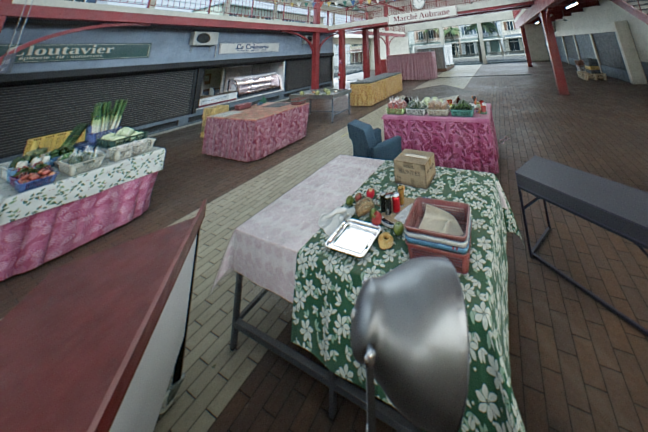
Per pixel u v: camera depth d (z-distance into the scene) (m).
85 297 1.142
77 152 3.256
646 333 1.518
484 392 1.005
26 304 1.132
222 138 5.151
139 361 0.878
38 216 2.563
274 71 12.362
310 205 2.015
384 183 2.248
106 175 3.023
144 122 7.177
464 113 3.890
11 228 2.419
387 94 9.986
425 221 1.594
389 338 0.666
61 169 2.961
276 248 1.617
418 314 0.699
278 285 1.547
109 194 3.018
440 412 0.606
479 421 0.987
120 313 1.051
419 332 0.671
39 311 1.092
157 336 1.076
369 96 8.786
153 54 7.559
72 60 6.100
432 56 14.837
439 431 0.609
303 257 1.509
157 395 1.123
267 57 11.030
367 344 0.657
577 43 14.095
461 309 0.730
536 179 2.164
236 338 1.661
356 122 3.692
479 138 3.668
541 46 20.212
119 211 3.058
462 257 1.300
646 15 5.881
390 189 2.143
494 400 0.990
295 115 5.746
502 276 1.546
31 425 0.732
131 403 0.882
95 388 0.805
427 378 0.623
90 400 0.776
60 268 1.331
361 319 0.693
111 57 6.718
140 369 0.935
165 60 7.805
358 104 8.895
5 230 2.394
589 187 1.986
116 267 1.304
